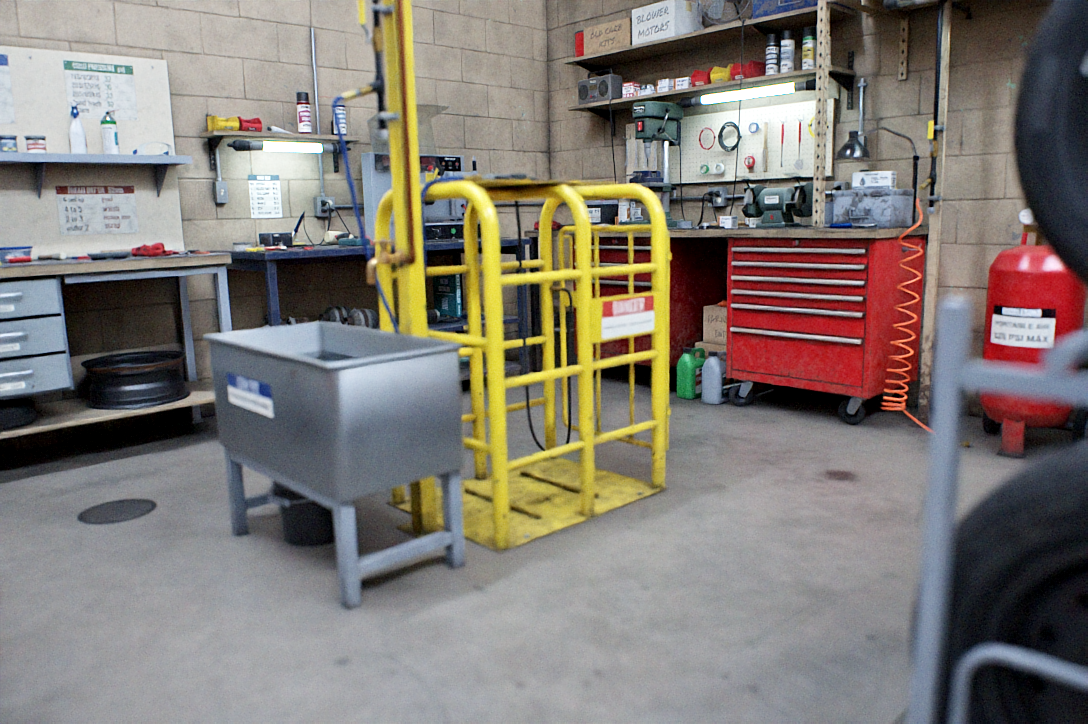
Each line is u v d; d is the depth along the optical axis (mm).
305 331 2719
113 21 3684
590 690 1693
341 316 4385
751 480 3003
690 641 1878
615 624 1968
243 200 4210
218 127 3886
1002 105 3531
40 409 3507
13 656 1861
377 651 1868
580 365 2575
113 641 1929
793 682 1698
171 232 3961
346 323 4179
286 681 1750
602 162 5298
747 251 3941
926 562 1089
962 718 1098
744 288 3985
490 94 5225
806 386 3814
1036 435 3476
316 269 4543
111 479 3196
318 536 2482
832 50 4061
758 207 4173
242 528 2586
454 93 5034
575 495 2875
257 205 4263
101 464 3404
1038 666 1010
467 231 2902
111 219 3764
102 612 2078
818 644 1846
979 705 1134
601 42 4786
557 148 5578
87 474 3268
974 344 3772
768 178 4409
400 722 1597
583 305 2538
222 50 4039
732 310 4056
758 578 2194
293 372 2079
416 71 4828
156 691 1715
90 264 3199
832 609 2007
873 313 3528
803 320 3776
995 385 994
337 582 2235
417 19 4787
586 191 2887
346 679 1754
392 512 2768
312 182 4462
